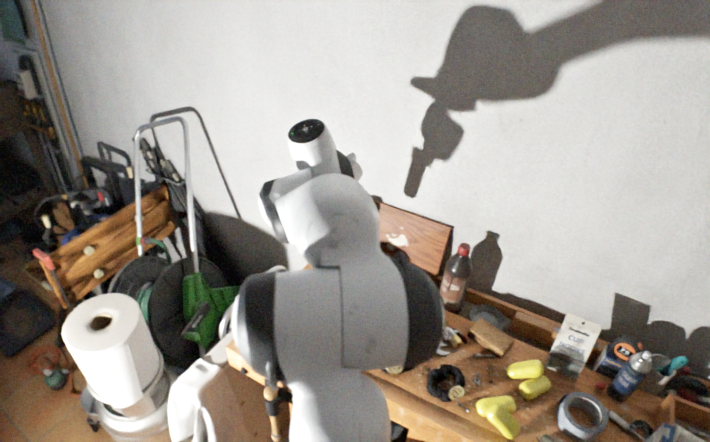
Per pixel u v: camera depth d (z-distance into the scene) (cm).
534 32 89.7
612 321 114.9
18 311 219.1
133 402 122.2
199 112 160.3
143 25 151.9
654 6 75.0
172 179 186.8
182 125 154.0
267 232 175.7
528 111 99.5
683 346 106.3
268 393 100.4
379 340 40.8
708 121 79.3
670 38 76.3
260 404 138.6
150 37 153.4
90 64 182.5
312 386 41.3
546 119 98.1
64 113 205.9
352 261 45.3
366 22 108.7
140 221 170.2
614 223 101.6
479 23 94.9
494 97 102.1
